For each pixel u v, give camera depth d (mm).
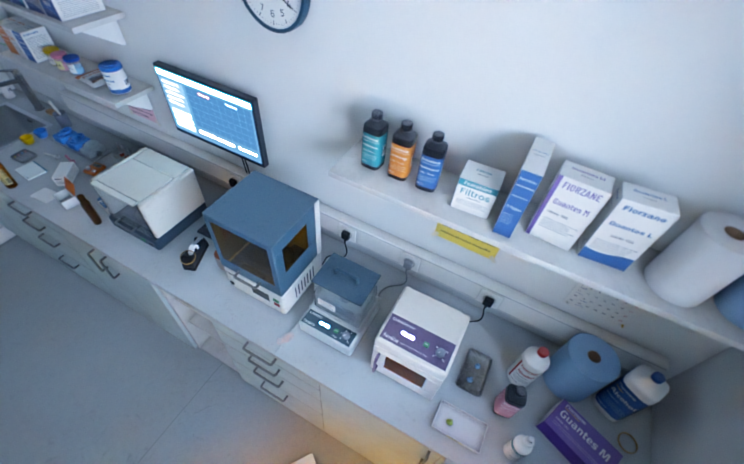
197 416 2040
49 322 2328
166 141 1845
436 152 1009
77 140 2025
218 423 2025
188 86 1405
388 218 1496
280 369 1535
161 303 1804
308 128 1380
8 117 2315
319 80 1211
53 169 1933
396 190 1116
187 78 1378
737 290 870
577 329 1322
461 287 1482
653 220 843
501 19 851
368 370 1362
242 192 1296
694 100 779
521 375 1297
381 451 1626
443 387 1341
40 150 2023
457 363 1403
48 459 1864
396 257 1559
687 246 841
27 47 1674
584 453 1168
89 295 2469
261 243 1159
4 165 1927
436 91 1042
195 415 2042
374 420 1363
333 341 1354
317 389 1466
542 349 1218
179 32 1374
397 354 1175
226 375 2194
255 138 1417
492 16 856
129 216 1541
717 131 795
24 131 2393
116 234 1686
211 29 1290
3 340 2235
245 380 2068
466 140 1097
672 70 765
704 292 859
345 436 1777
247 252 1256
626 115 857
